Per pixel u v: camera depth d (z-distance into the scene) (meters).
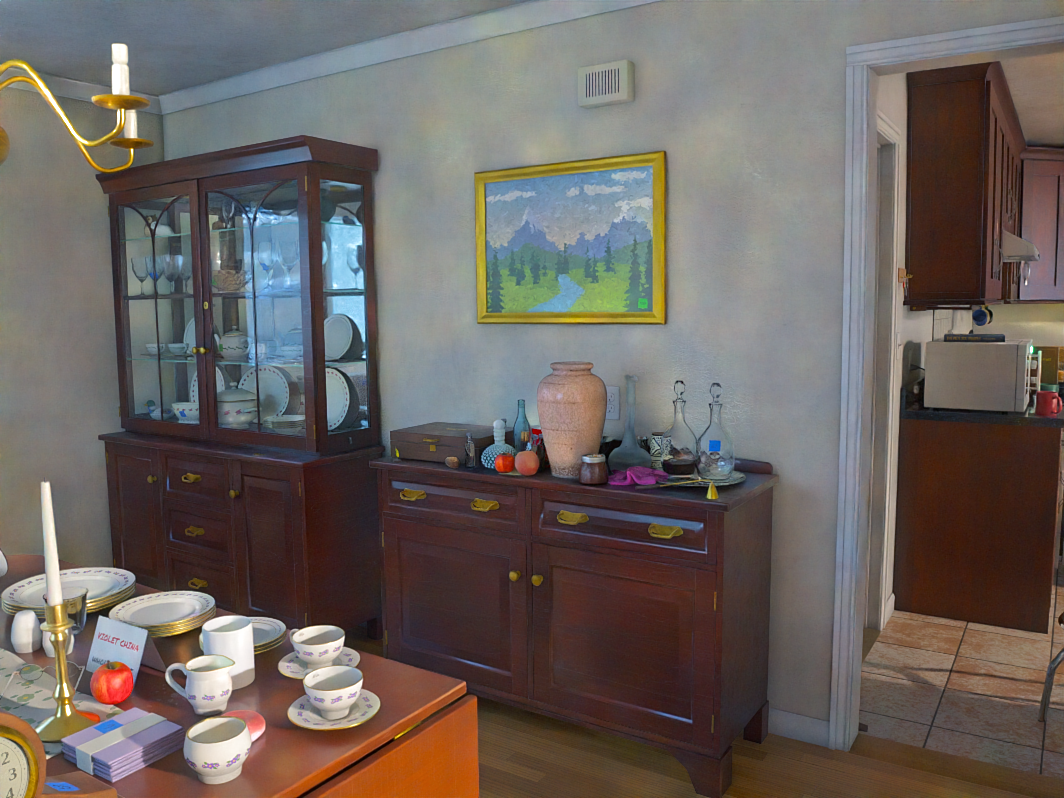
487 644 2.780
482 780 2.486
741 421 2.704
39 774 0.947
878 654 3.331
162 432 3.796
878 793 2.370
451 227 3.262
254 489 3.354
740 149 2.623
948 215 3.564
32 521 3.739
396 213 3.406
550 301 3.033
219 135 3.958
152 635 1.604
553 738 2.730
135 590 1.855
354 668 1.343
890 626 3.619
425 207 3.322
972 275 3.536
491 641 2.769
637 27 2.770
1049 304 5.893
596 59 2.862
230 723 1.186
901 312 3.655
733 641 2.407
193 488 3.582
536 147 3.023
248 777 1.142
